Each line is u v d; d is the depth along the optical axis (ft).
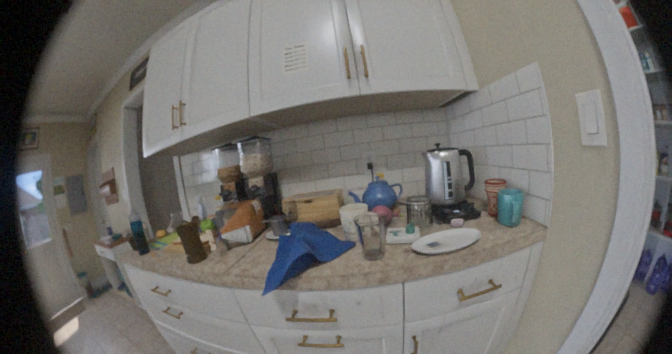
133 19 1.563
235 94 2.118
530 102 1.189
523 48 1.038
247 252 1.785
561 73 0.745
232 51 2.019
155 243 2.003
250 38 1.959
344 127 3.137
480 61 1.755
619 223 0.393
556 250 1.042
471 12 1.493
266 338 1.457
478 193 2.416
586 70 0.497
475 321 1.391
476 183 2.445
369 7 1.883
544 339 0.888
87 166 3.525
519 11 0.845
